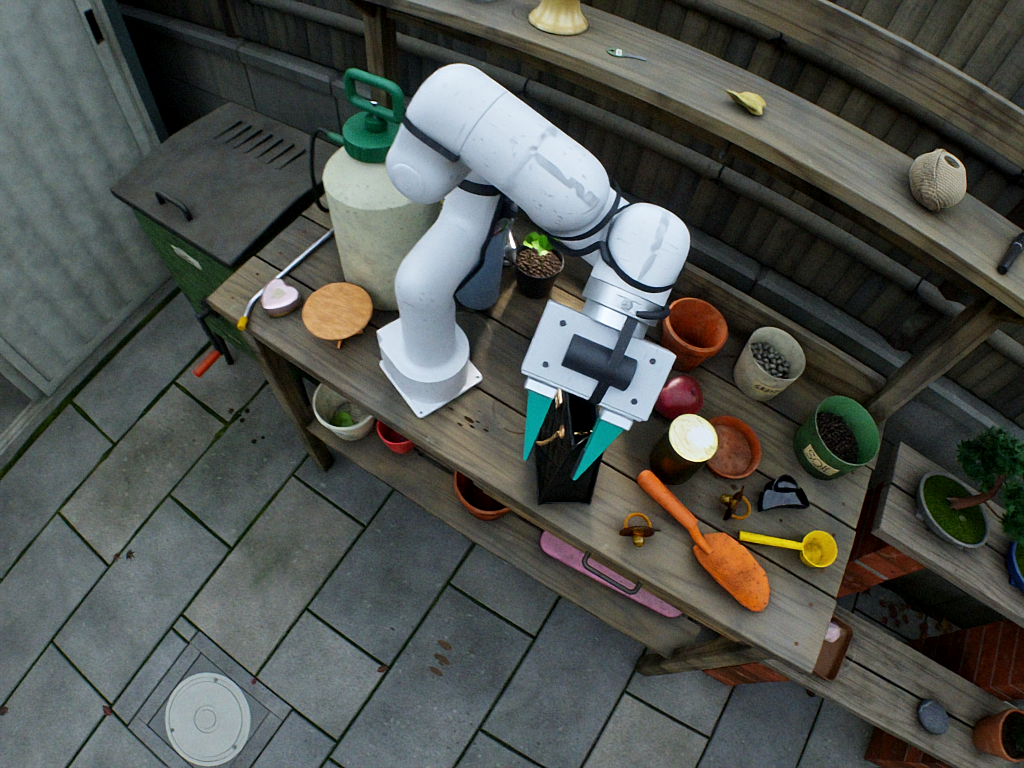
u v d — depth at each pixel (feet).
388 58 3.220
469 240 2.459
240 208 3.732
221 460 5.651
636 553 2.780
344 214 2.686
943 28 2.085
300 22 4.268
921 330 3.380
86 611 4.723
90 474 5.399
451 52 3.796
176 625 4.803
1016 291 1.802
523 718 4.773
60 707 4.253
